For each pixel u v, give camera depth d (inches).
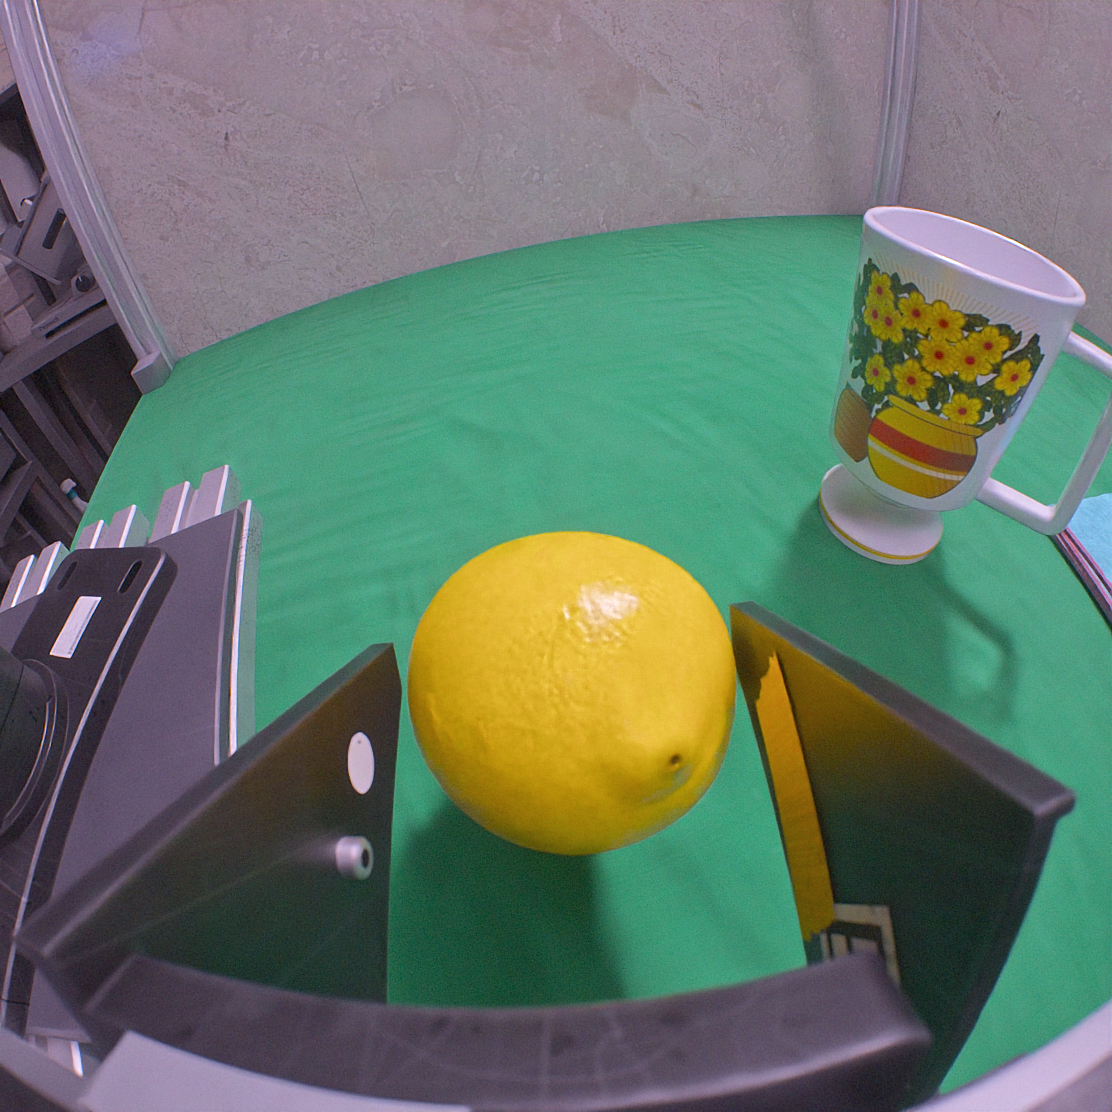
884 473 6.54
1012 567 7.41
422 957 4.89
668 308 14.27
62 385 43.03
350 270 17.67
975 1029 3.33
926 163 17.78
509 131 15.66
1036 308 3.82
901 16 12.98
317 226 15.95
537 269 17.30
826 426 10.21
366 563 8.89
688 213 20.15
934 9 11.87
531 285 16.28
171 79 9.87
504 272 17.43
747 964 4.54
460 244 18.46
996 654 6.45
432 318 15.32
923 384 5.28
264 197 14.38
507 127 15.52
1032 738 5.50
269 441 11.88
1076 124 9.72
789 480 9.25
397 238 17.43
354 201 15.80
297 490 10.44
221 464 11.55
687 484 9.39
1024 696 5.93
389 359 13.80
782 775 2.77
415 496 9.88
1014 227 15.16
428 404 11.96
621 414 10.94
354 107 13.26
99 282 12.82
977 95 13.07
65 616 5.82
